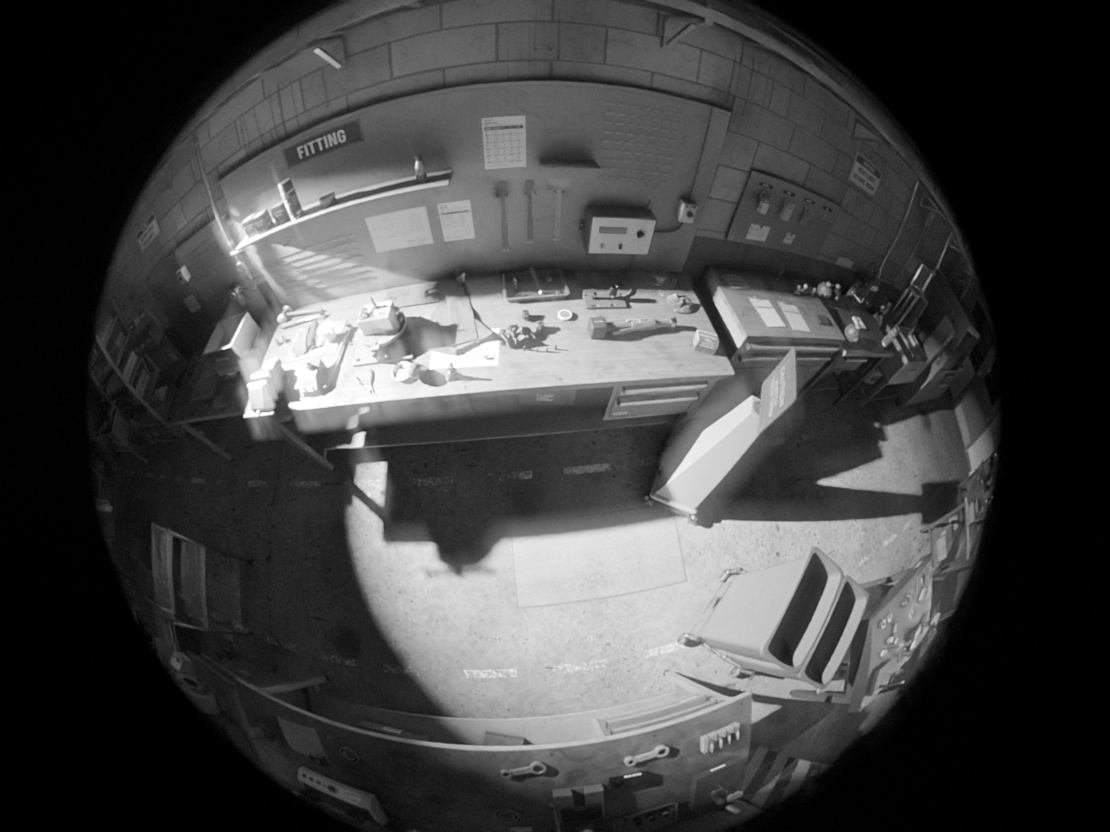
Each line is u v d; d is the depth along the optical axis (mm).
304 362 1314
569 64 783
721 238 1558
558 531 1923
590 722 1214
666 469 1893
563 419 2090
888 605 797
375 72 670
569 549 1870
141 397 1310
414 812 447
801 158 1017
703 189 1280
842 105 560
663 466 1968
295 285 1475
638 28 593
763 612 1038
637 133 1051
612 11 523
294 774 368
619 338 1480
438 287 1614
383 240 1389
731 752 615
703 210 1407
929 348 1663
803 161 1029
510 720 1220
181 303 1212
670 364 1415
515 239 1512
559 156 1149
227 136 556
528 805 549
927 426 2285
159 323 1233
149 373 1525
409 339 1447
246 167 776
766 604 1062
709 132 1005
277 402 1293
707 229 1510
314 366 1302
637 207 1388
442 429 2043
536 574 1794
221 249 1081
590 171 1219
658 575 1783
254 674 1003
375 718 1139
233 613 1298
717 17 324
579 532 1920
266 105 554
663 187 1287
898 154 490
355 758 576
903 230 1143
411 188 1060
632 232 1404
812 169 1054
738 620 1174
